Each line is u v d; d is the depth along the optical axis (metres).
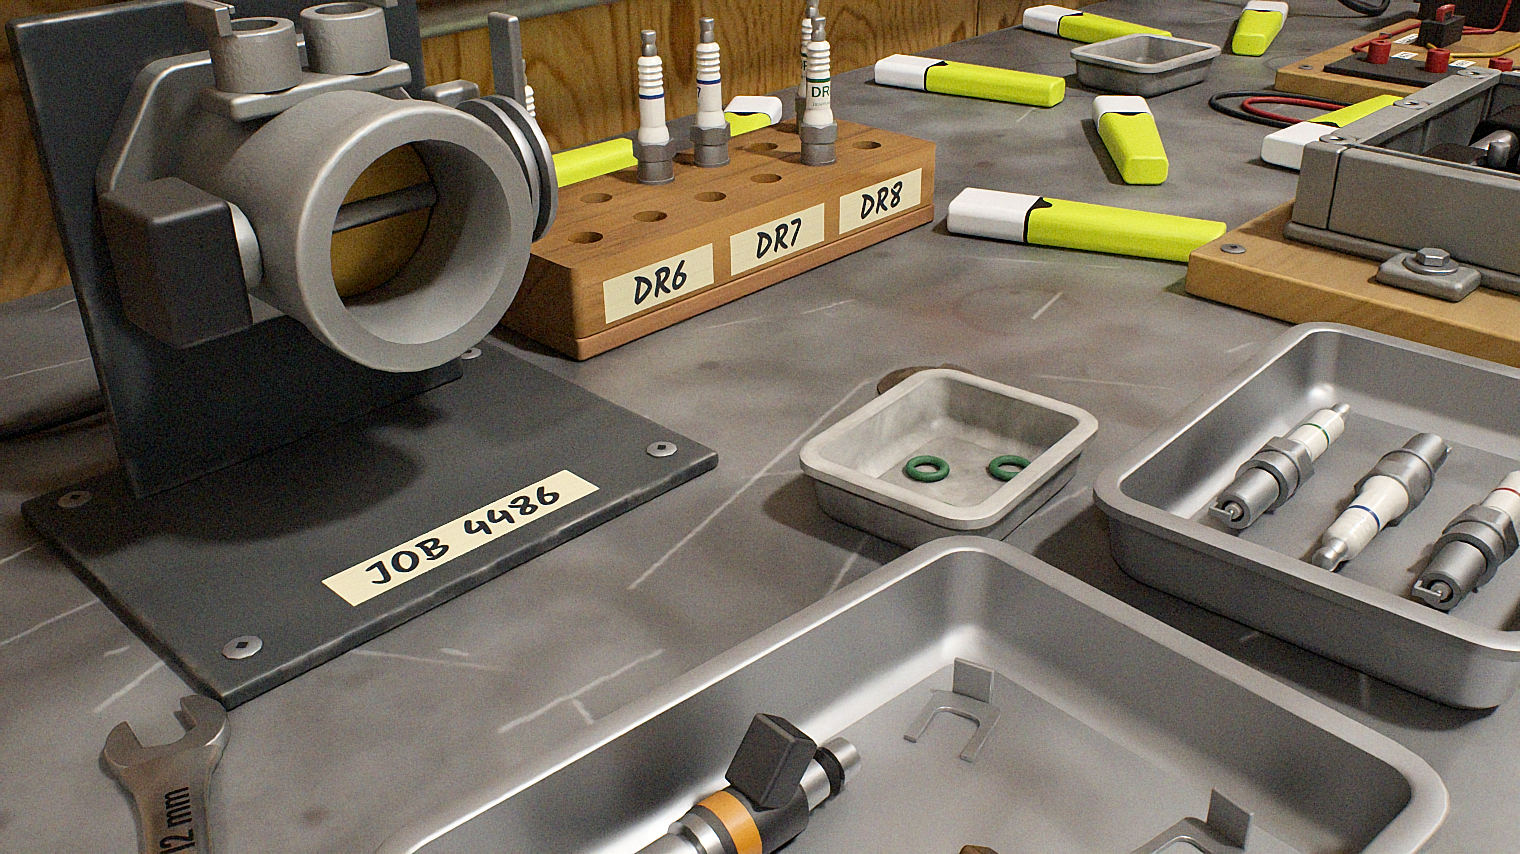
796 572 0.391
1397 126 0.568
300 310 0.349
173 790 0.309
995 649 0.348
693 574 0.391
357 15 0.371
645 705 0.294
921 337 0.534
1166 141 0.761
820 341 0.532
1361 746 0.280
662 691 0.298
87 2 0.574
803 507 0.423
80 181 0.378
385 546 0.396
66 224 0.379
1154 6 1.090
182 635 0.360
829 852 0.291
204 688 0.345
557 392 0.483
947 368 0.503
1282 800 0.296
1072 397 0.486
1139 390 0.490
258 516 0.412
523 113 0.401
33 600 0.385
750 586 0.386
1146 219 0.604
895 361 0.515
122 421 0.408
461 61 0.711
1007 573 0.342
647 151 0.578
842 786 0.308
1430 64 0.814
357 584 0.378
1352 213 0.544
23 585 0.392
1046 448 0.437
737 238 0.556
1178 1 1.106
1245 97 0.841
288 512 0.414
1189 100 0.837
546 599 0.382
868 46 0.935
